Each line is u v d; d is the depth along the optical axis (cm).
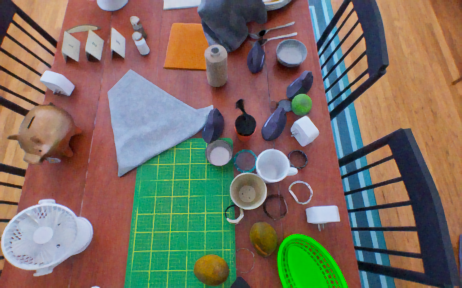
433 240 56.8
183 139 76.5
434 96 165.6
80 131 77.7
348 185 146.3
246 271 65.0
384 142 70.8
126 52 89.1
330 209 62.7
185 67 86.1
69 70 87.0
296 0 96.0
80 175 74.3
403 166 65.3
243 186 71.9
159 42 90.5
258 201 67.5
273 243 60.9
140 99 82.4
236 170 74.0
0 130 162.6
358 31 184.7
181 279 64.4
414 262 132.7
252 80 84.3
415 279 60.8
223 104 81.5
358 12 84.3
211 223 68.8
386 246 135.0
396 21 187.2
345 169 149.5
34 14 195.6
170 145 75.5
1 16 83.5
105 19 94.4
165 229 68.5
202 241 67.3
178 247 66.9
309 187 71.7
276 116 72.2
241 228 68.6
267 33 90.9
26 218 53.9
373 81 75.5
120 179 73.7
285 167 65.8
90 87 84.5
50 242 54.7
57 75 77.5
